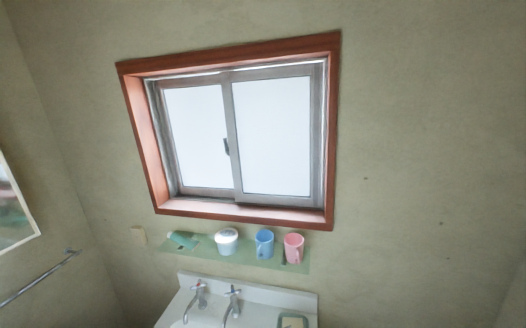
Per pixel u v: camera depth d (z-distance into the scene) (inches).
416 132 21.36
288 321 29.98
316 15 20.33
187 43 24.40
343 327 32.37
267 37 22.05
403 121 21.34
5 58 29.49
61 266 33.95
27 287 29.80
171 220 34.44
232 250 28.33
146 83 30.43
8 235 26.50
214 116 30.88
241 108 28.21
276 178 30.24
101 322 43.17
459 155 21.04
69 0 26.46
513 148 19.74
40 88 32.47
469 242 23.50
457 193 22.21
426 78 19.71
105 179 35.31
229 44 23.24
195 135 32.74
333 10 19.86
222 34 23.09
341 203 25.90
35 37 29.62
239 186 31.81
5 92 29.52
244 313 32.54
